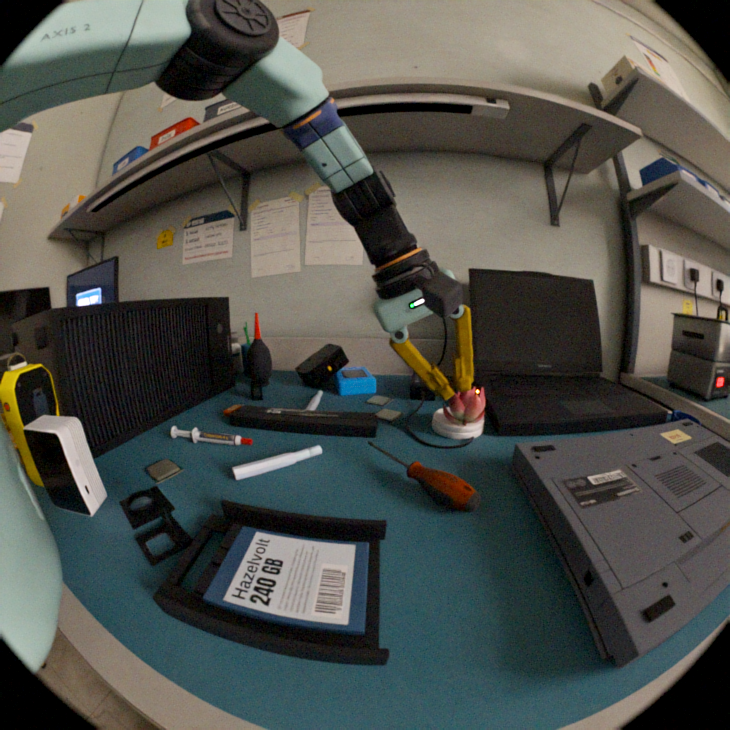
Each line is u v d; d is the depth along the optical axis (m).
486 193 0.564
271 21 0.084
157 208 0.732
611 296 0.537
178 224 0.726
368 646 0.087
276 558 0.140
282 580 0.123
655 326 0.481
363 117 0.435
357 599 0.113
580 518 0.126
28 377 0.135
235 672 0.063
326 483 0.247
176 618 0.082
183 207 0.713
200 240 0.718
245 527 0.163
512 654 0.067
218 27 0.062
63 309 0.185
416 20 0.452
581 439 0.228
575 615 0.075
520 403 0.366
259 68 0.106
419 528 0.184
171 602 0.083
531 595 0.103
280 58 0.110
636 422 0.266
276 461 0.263
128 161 0.468
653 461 0.151
